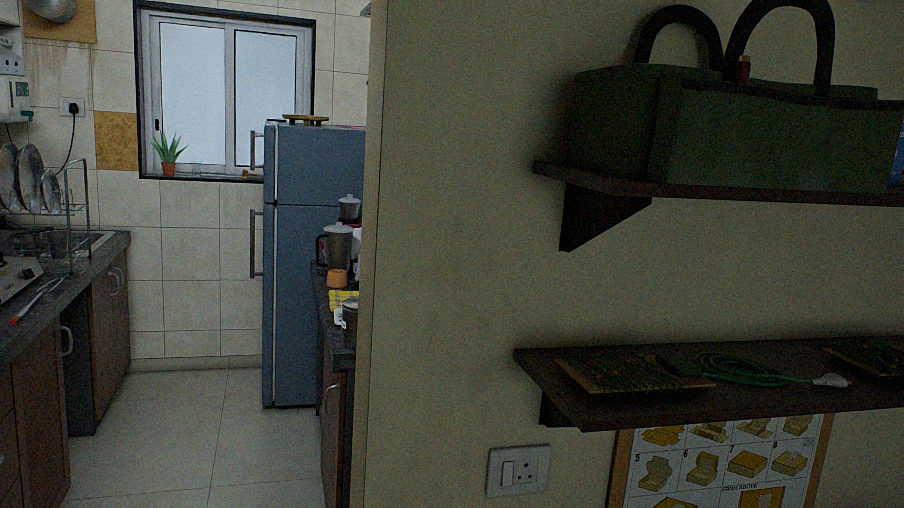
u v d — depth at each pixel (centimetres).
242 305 359.1
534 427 104.1
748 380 92.7
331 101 346.0
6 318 197.0
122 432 288.4
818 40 75.0
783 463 120.3
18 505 193.3
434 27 84.3
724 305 108.9
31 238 244.2
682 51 95.2
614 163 77.2
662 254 102.9
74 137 316.0
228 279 353.5
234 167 352.1
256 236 352.1
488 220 93.1
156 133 339.5
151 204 333.3
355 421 108.4
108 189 325.9
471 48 86.3
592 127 82.2
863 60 104.7
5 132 307.4
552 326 100.4
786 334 114.4
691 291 106.3
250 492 251.6
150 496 244.4
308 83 350.8
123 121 320.4
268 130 284.5
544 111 91.4
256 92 351.4
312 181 295.2
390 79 84.3
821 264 112.7
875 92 79.6
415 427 97.9
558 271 98.3
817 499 127.1
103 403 291.7
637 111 72.5
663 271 103.7
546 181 94.1
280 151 288.0
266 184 289.8
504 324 97.9
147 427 294.3
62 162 317.2
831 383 92.8
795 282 112.1
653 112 71.8
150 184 330.8
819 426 120.6
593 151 82.0
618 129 75.8
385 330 92.7
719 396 87.2
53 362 224.4
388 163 87.0
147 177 329.3
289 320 308.0
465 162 90.0
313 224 300.1
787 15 98.7
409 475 99.7
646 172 73.9
